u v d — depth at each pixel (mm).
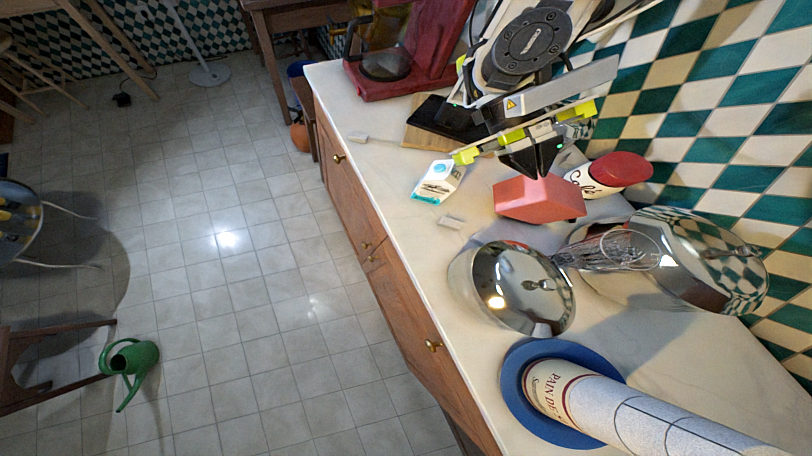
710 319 405
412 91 577
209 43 1817
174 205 1461
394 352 1161
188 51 1837
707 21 331
